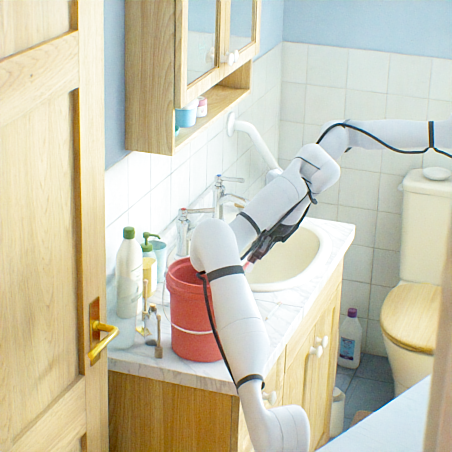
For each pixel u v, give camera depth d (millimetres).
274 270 3396
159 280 2978
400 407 2779
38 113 2047
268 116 4056
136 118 2811
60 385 2311
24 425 2187
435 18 3887
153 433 2651
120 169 2833
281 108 4185
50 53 2024
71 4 2096
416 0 3887
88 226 2286
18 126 1987
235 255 2284
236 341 2191
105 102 2699
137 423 2656
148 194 3043
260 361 2175
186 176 3313
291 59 4106
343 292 4362
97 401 2465
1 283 1991
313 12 4024
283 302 2897
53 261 2196
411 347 3552
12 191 2004
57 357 2278
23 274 2090
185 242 3076
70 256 2262
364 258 4283
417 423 2712
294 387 3066
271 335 2727
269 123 4082
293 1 4034
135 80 2775
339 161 4181
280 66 4110
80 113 2172
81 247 2275
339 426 3848
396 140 2628
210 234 2295
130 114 2812
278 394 2892
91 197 2277
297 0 4028
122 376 2623
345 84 4071
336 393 3820
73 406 2353
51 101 2085
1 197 1971
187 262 2654
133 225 2973
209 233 2296
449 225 1085
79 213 2248
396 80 4003
